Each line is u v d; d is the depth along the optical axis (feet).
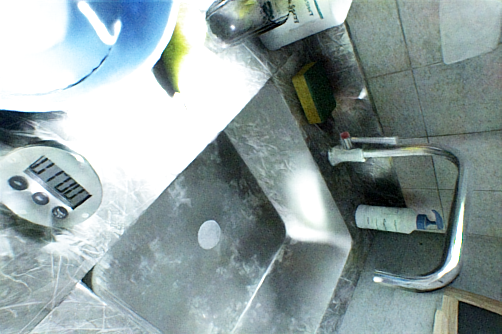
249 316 2.276
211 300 2.095
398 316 2.022
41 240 0.836
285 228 2.715
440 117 1.702
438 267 1.078
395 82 1.710
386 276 1.159
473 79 1.483
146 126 1.073
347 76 1.783
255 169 2.340
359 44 1.670
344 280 2.202
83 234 0.920
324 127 1.983
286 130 1.830
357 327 2.122
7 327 0.797
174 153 1.156
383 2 1.451
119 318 1.000
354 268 2.324
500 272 1.949
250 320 2.243
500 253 2.026
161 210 1.811
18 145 0.797
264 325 2.149
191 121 1.213
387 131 1.979
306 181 2.088
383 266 2.387
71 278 0.893
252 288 2.400
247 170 2.354
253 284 2.408
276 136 1.920
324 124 1.983
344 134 1.865
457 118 1.652
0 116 0.774
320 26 1.311
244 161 2.324
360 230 2.399
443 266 1.067
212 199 2.096
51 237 0.854
